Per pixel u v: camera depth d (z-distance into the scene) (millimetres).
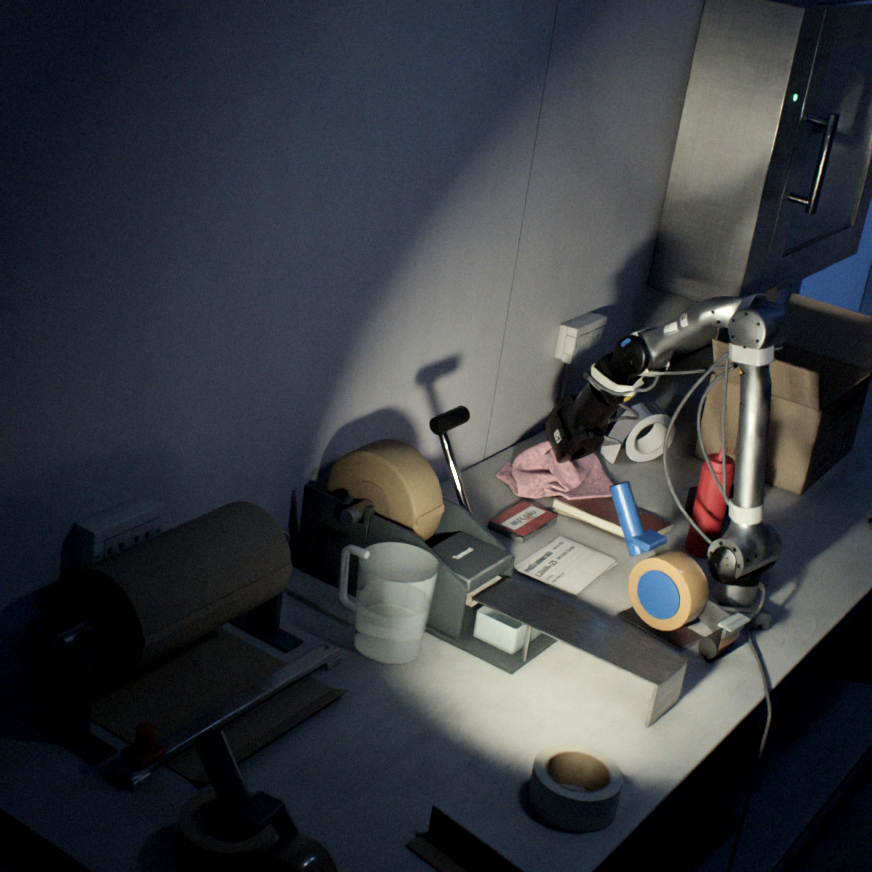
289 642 2038
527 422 2805
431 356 2427
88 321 1744
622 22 2583
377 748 1856
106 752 1768
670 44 2767
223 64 1787
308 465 2235
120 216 1730
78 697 1755
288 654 2022
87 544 1832
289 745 1837
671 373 2316
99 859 1607
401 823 1730
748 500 2217
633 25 2621
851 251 3458
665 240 3003
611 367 2344
